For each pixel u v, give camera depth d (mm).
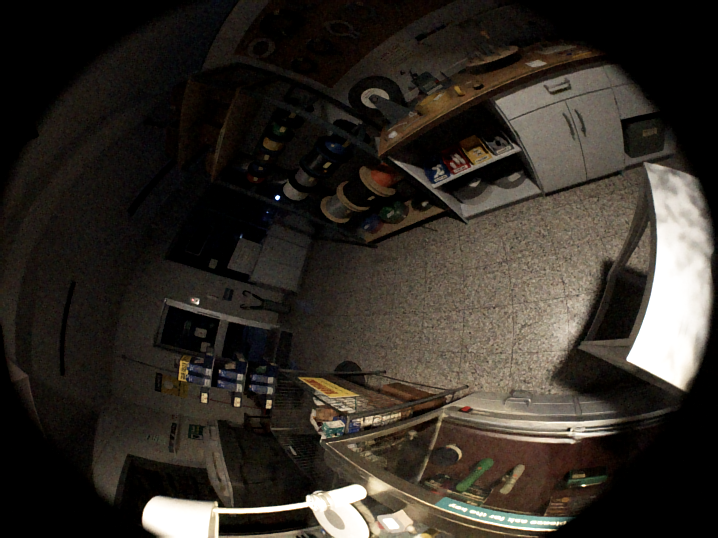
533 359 656
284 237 3404
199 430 1717
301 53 509
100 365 1131
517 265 908
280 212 3456
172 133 747
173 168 2017
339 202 1608
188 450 1120
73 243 650
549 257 756
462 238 1283
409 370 1215
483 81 368
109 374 1321
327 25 286
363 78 668
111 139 466
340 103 910
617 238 414
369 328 1703
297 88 808
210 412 2266
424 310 1336
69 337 608
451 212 1324
